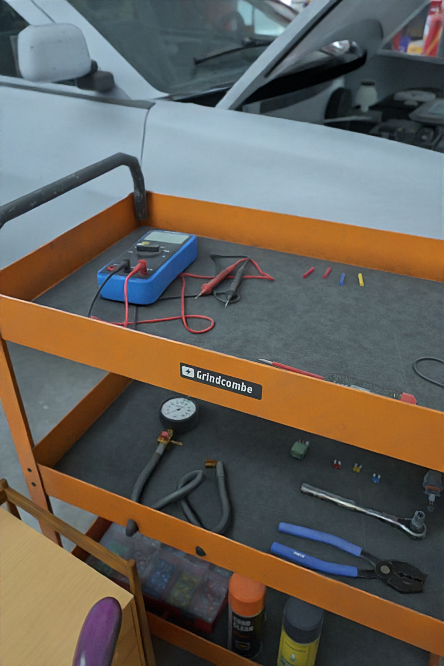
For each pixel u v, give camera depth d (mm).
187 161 1284
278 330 731
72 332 653
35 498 917
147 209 1014
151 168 1332
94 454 968
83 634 641
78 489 846
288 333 725
